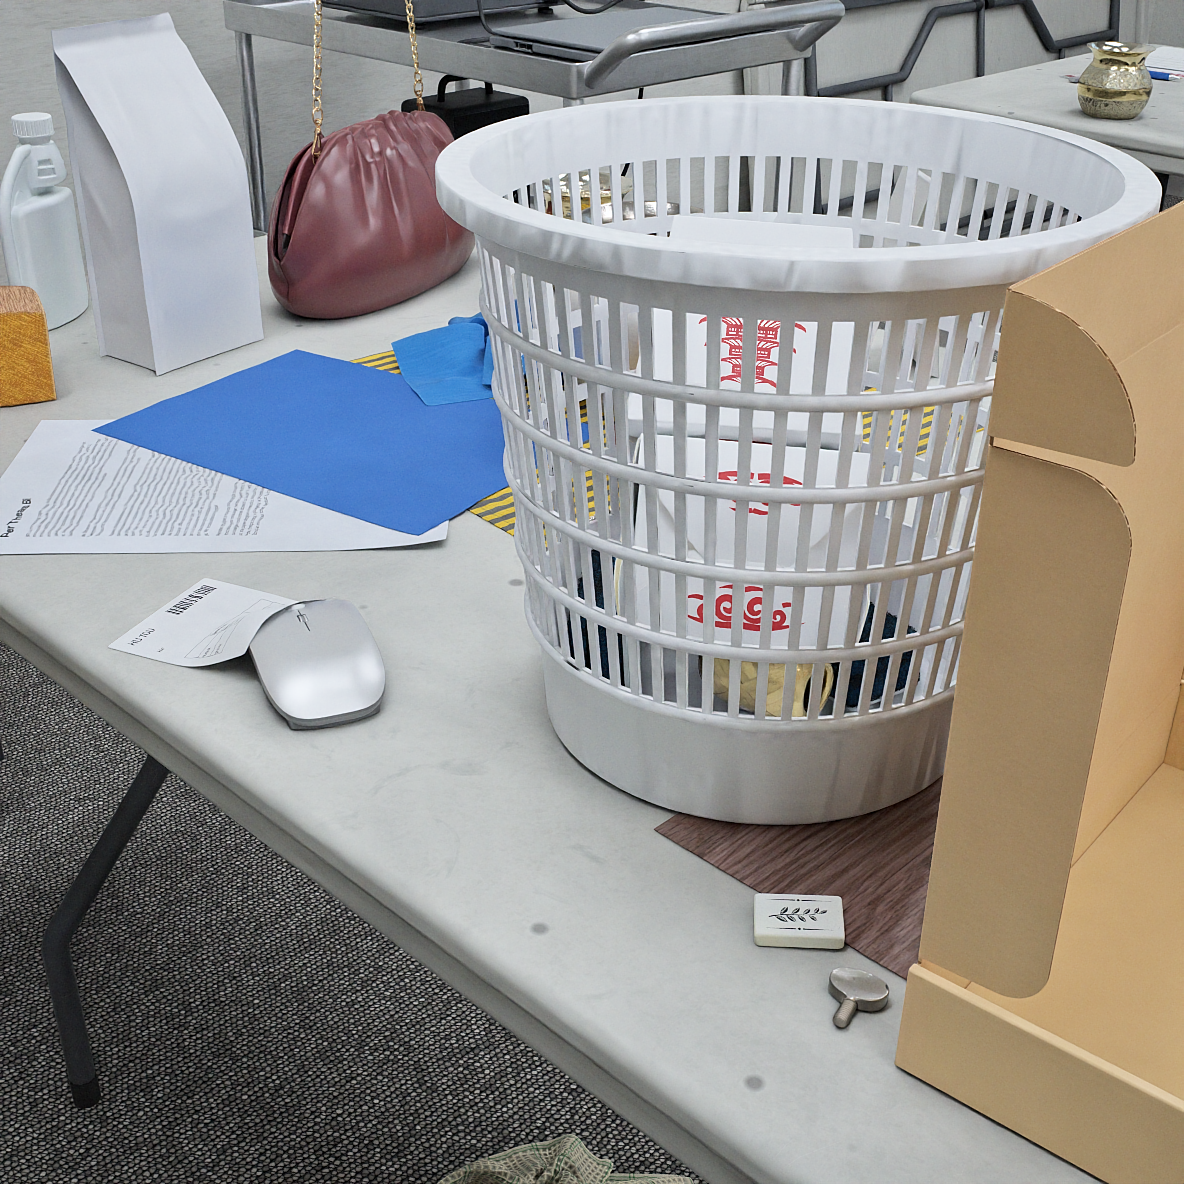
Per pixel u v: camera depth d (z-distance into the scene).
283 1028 1.569
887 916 0.623
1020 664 0.458
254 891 1.759
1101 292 0.468
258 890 1.760
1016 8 3.955
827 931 0.605
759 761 0.653
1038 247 0.522
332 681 0.745
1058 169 0.681
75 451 1.031
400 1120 1.464
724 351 0.691
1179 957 0.601
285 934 1.695
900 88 3.668
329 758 0.719
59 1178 1.398
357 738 0.734
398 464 1.014
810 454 0.562
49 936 1.374
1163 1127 0.481
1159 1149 0.485
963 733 0.482
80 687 0.824
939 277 0.512
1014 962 0.503
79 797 1.913
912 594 0.609
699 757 0.659
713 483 0.575
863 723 0.639
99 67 1.100
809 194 0.771
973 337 0.744
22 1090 1.490
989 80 2.329
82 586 0.865
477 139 0.670
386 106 2.670
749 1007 0.578
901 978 0.593
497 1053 1.542
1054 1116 0.509
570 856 0.657
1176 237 0.506
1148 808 0.688
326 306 1.261
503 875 0.645
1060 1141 0.512
